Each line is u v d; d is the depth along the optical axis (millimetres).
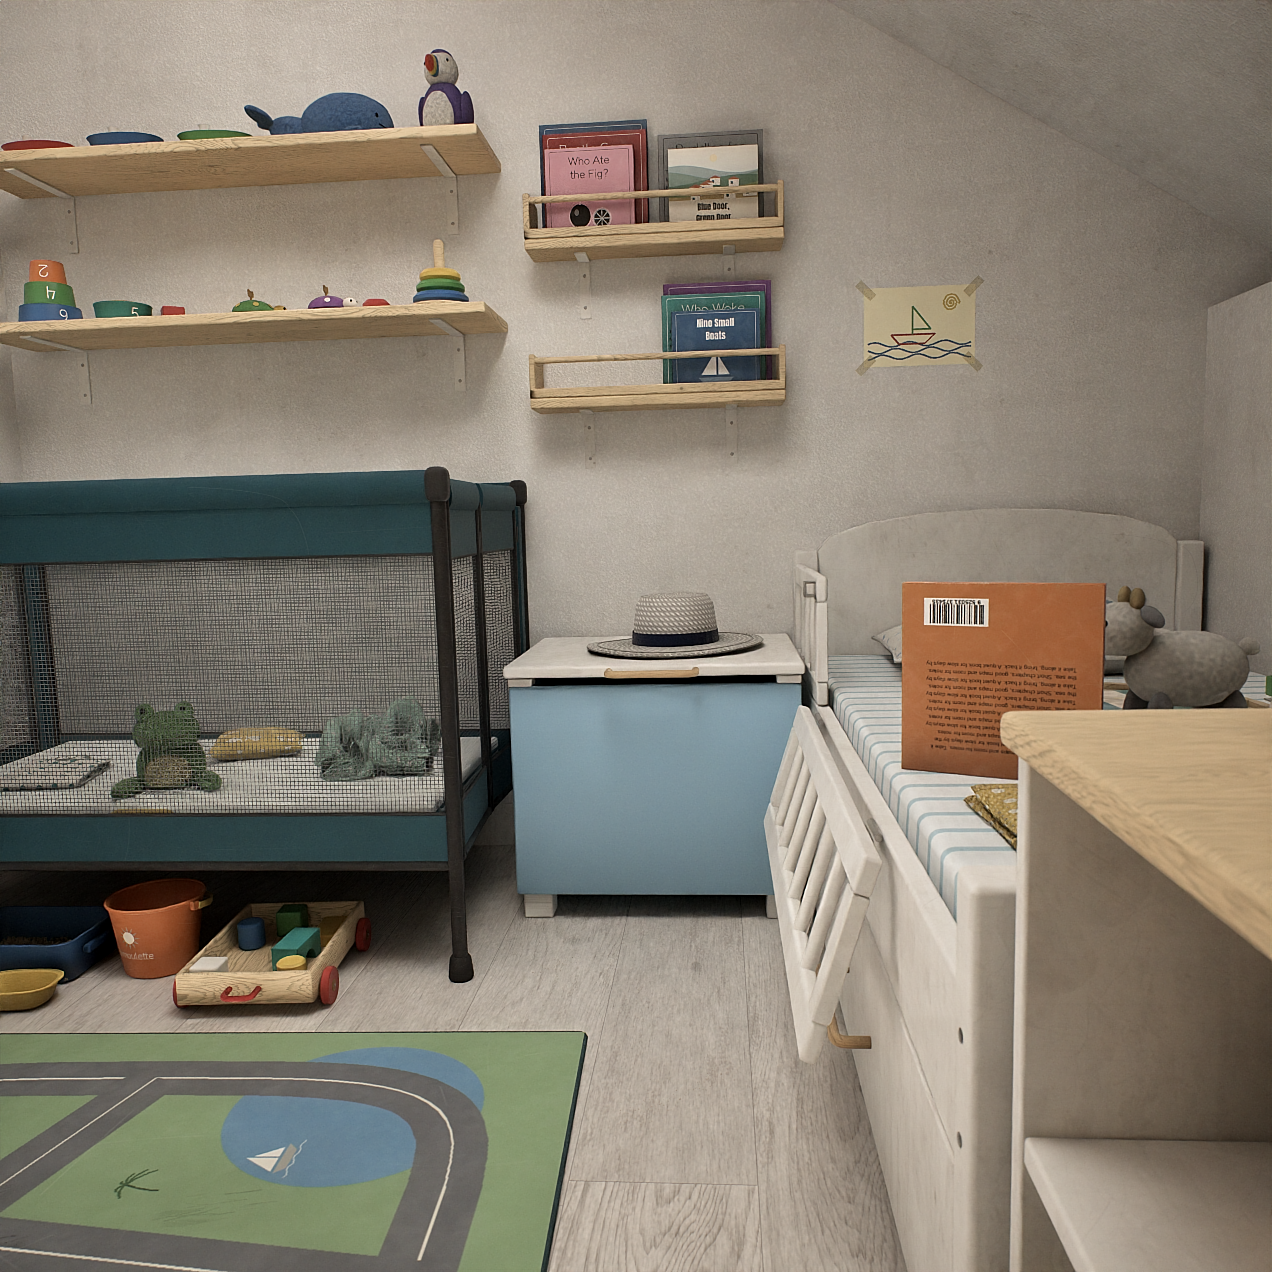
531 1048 1324
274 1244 976
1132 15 1515
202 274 2086
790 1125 1153
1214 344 1924
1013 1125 613
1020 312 1973
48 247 2104
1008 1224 644
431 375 2075
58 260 2106
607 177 1931
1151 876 576
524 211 1925
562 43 1979
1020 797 586
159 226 2081
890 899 937
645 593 2094
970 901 626
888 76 1941
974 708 1068
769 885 1721
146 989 1538
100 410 2137
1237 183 1777
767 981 1509
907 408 2011
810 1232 981
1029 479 2009
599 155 1927
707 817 1715
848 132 1959
